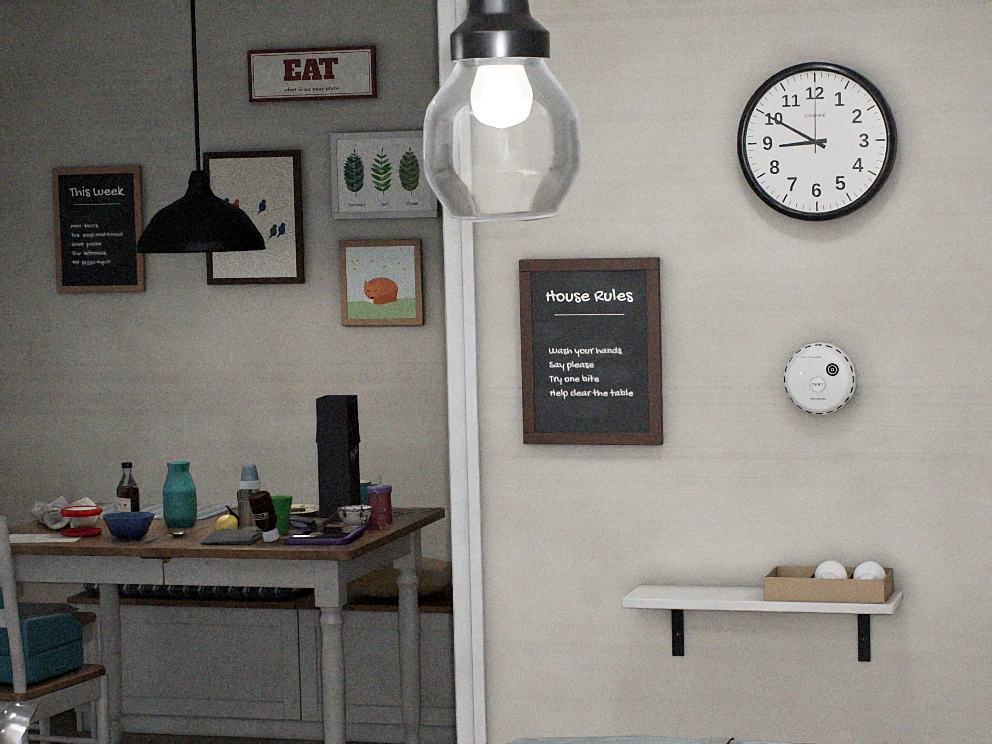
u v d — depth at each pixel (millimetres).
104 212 8393
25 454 8567
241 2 8216
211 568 7051
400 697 7820
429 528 8185
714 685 4548
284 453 8304
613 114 4513
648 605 4415
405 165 8088
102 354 8457
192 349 8364
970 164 4346
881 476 4433
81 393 8490
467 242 4592
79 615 7730
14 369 8552
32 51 8436
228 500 8373
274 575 7000
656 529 4554
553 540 4610
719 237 4478
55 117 8433
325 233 8201
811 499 4471
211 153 8266
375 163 8115
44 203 8470
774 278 4457
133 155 8366
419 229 8111
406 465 8189
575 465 4586
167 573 7090
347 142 8135
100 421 8479
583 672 4615
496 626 4654
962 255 4362
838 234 4419
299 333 8255
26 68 8447
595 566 4592
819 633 4487
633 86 4499
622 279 4515
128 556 7119
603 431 4549
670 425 4531
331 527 7198
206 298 8336
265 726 7980
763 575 4506
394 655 7814
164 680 8038
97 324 8453
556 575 4614
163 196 8348
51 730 8176
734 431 4499
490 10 2338
